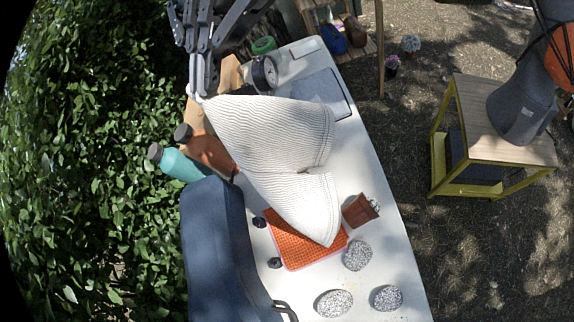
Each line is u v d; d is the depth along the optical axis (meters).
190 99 0.597
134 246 0.569
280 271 0.432
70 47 0.232
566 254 0.666
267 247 0.459
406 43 1.360
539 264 0.738
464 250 0.941
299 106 0.271
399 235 0.412
